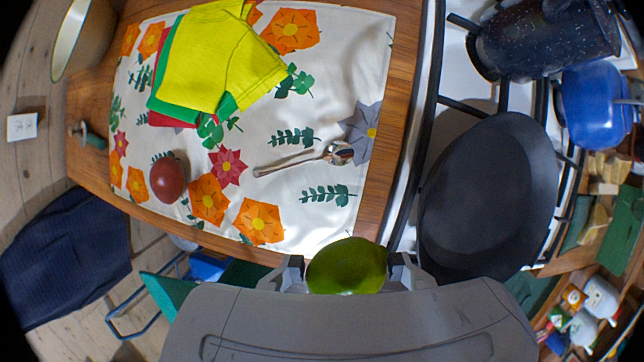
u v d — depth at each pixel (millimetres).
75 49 126
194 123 238
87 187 305
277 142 262
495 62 183
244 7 216
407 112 248
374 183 270
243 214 288
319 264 139
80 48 138
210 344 68
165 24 220
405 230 292
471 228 237
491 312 69
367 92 244
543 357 408
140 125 262
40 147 181
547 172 186
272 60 233
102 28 168
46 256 167
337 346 71
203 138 264
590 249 294
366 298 97
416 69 250
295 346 71
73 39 153
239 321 82
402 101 245
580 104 144
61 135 264
